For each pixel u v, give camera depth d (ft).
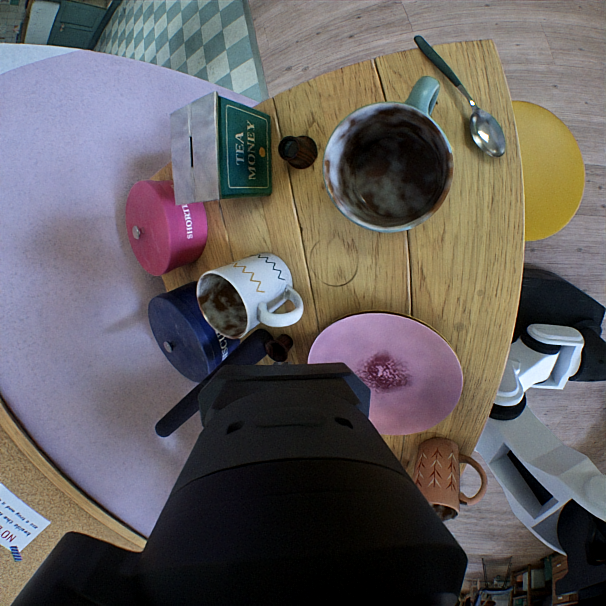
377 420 0.994
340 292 0.890
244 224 0.968
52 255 0.867
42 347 0.816
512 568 4.643
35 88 0.507
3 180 0.538
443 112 0.480
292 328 1.079
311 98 0.627
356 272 0.827
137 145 1.244
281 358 1.064
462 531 4.798
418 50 0.415
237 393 0.395
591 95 0.853
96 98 0.876
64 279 0.942
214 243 1.098
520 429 0.995
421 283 0.730
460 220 0.593
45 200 0.784
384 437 1.101
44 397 0.788
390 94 0.522
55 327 0.893
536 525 0.632
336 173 0.537
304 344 1.084
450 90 0.439
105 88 0.902
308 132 0.688
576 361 1.350
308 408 0.227
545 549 3.346
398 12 1.485
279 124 0.718
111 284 1.215
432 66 0.424
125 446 1.193
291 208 0.840
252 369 0.505
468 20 1.186
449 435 0.904
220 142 0.557
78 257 1.011
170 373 1.599
